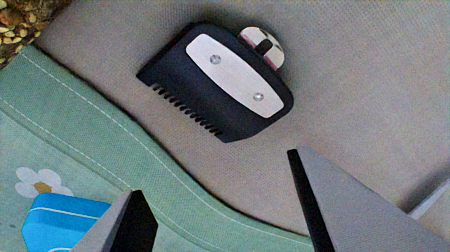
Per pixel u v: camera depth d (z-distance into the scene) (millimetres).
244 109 136
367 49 131
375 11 121
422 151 166
